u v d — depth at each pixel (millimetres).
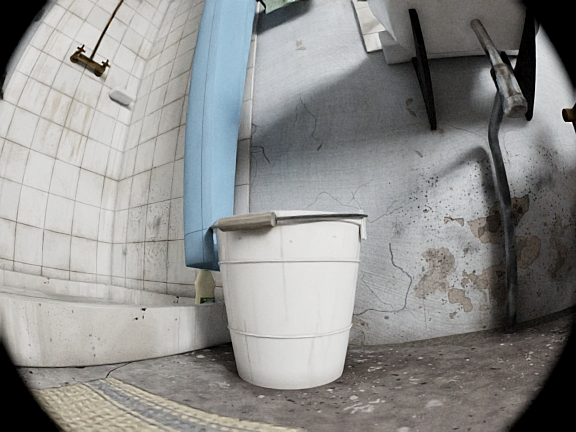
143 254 1048
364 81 785
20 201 733
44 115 835
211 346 652
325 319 409
